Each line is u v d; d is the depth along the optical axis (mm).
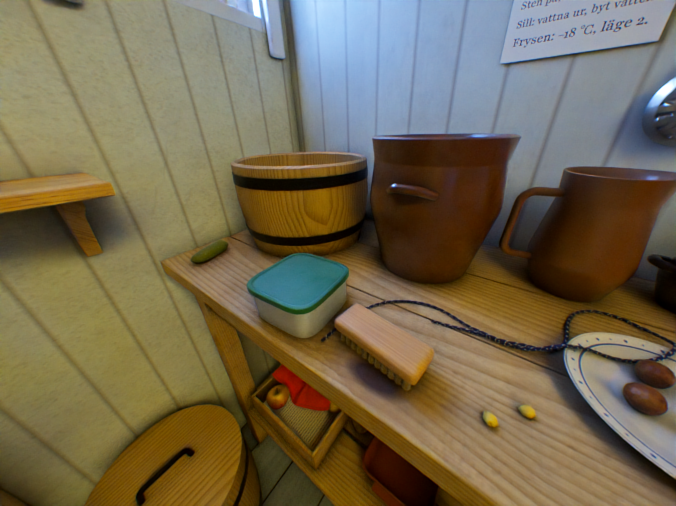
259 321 357
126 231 495
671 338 317
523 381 266
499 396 252
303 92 719
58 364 462
